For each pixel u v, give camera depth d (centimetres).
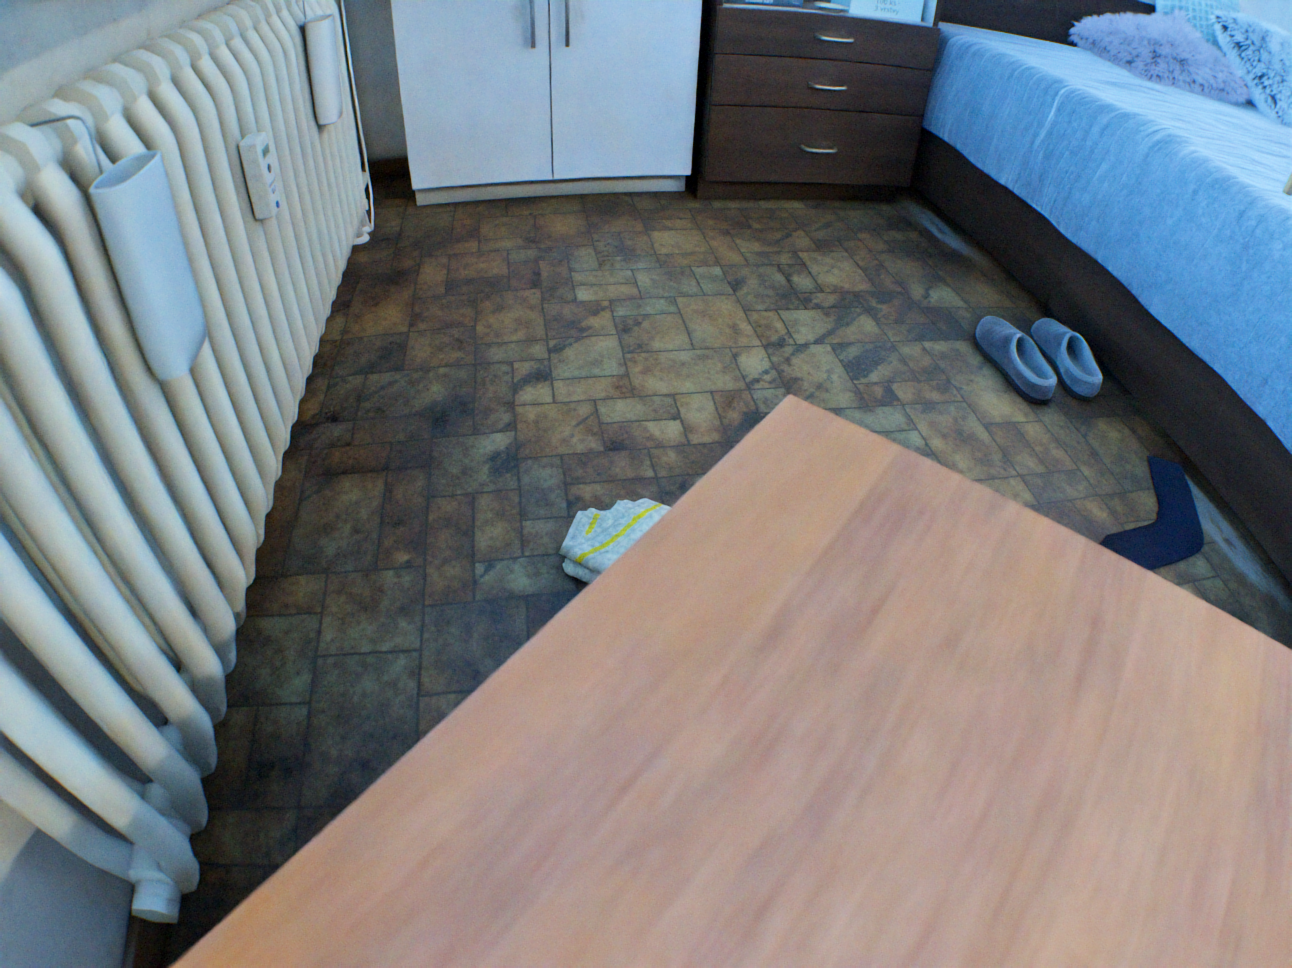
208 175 66.3
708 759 40.6
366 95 194.8
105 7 62.4
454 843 36.5
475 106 171.9
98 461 46.4
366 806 37.7
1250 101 181.0
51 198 41.9
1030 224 156.2
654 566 51.0
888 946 32.5
